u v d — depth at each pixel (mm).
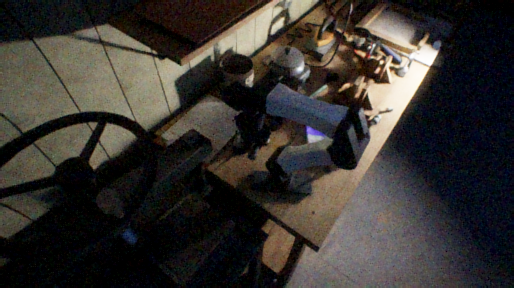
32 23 620
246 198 940
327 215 908
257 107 695
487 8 3758
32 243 415
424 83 2759
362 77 1149
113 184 631
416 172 2130
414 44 1491
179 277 758
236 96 749
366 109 1181
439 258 1755
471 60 3045
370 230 1837
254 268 1196
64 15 656
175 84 1071
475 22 3536
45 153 782
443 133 2381
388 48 1407
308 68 1348
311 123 656
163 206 873
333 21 1412
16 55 626
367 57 1360
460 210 1963
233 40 1231
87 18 698
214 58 1185
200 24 702
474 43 3249
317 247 848
